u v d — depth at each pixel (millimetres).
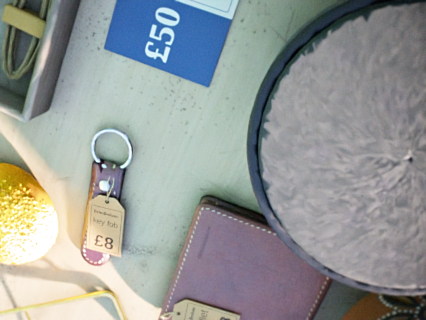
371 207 178
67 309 395
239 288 323
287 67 176
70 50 329
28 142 360
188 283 335
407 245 178
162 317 348
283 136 181
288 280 310
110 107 332
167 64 310
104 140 340
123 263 365
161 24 304
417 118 165
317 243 188
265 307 321
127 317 379
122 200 350
